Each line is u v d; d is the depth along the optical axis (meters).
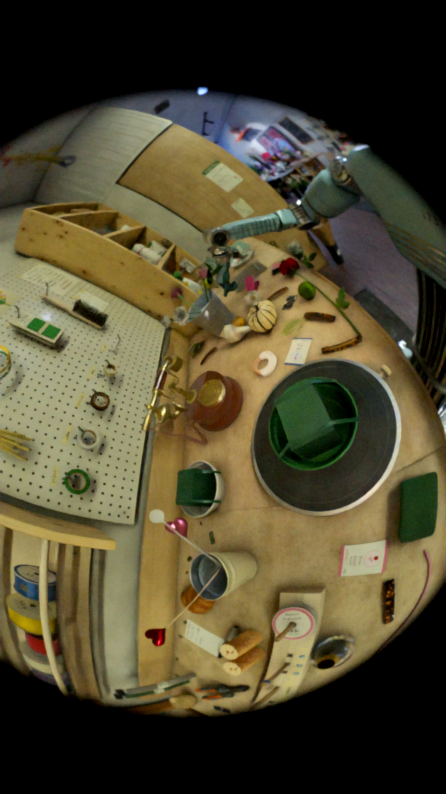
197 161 0.647
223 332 0.627
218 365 0.679
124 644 0.200
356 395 0.230
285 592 0.181
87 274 0.674
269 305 0.478
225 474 0.458
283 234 1.155
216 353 0.722
